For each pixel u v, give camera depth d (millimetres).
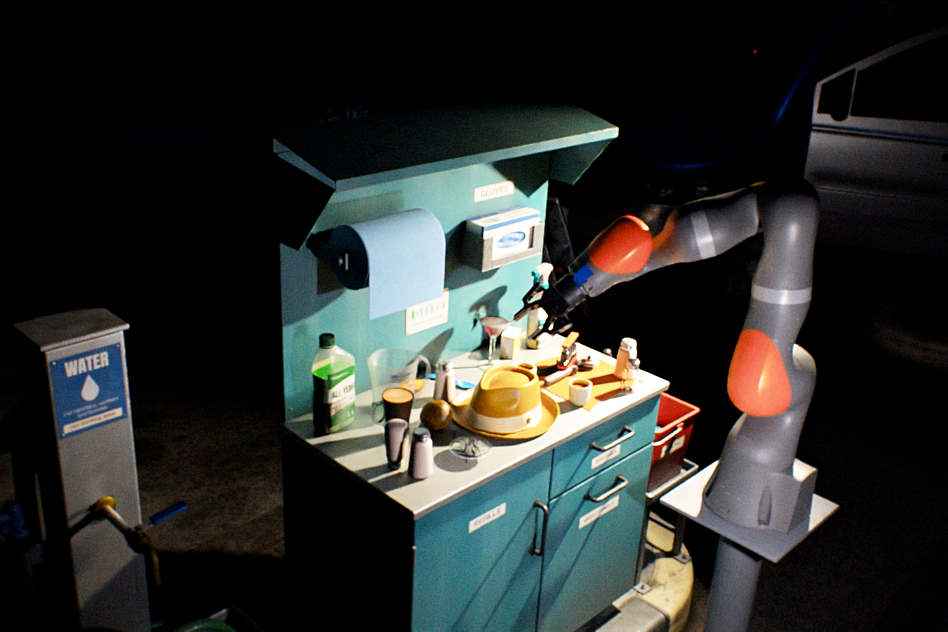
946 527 3755
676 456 3045
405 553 2130
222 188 7339
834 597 3326
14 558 3261
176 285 5535
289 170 2069
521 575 2465
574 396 2507
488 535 2300
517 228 2653
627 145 5230
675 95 5627
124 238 6201
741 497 2380
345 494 2245
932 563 3537
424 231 2281
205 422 4154
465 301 2707
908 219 5590
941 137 5400
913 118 5416
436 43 12167
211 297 5405
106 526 2028
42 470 1974
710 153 5118
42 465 1966
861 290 6121
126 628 2149
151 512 3542
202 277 5670
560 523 2524
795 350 2305
